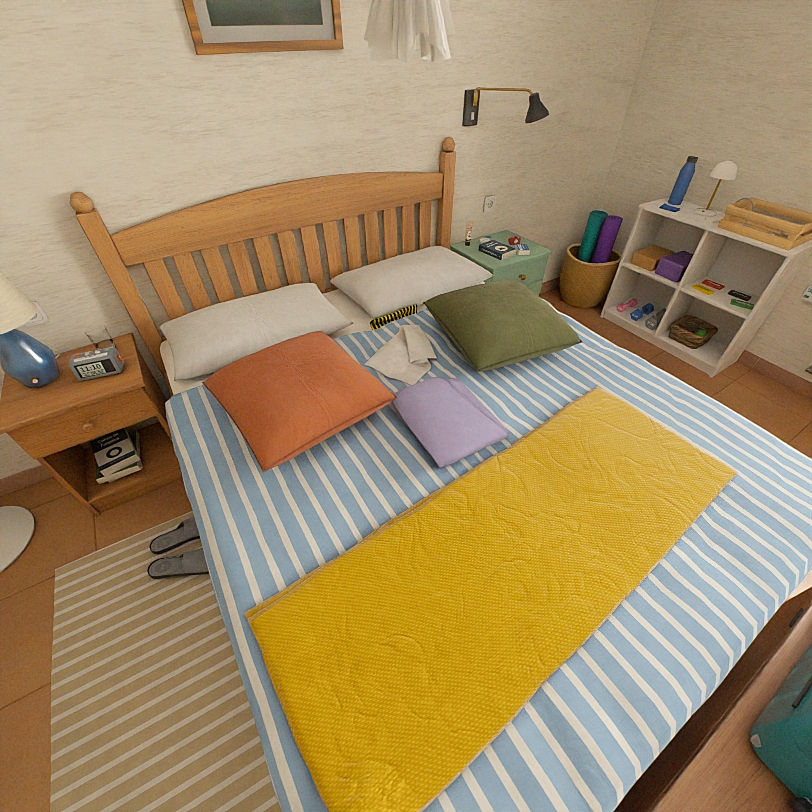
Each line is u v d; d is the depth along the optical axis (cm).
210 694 119.6
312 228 174.1
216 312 151.5
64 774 105.5
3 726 113.2
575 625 78.3
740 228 191.6
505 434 112.7
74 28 107.3
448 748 64.9
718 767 72.9
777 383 224.9
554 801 61.5
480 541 91.4
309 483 105.6
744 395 217.6
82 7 105.8
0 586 143.0
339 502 101.5
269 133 148.1
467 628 78.2
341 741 65.5
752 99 188.8
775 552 90.4
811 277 196.2
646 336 254.6
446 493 100.6
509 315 131.6
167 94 126.3
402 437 116.3
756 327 218.0
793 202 191.1
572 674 73.3
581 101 216.5
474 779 63.3
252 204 154.9
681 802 69.5
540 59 188.8
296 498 102.4
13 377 130.7
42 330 145.4
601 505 98.4
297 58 139.1
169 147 134.6
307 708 68.8
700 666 74.3
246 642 77.9
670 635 77.8
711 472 104.4
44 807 100.9
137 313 154.4
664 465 106.3
